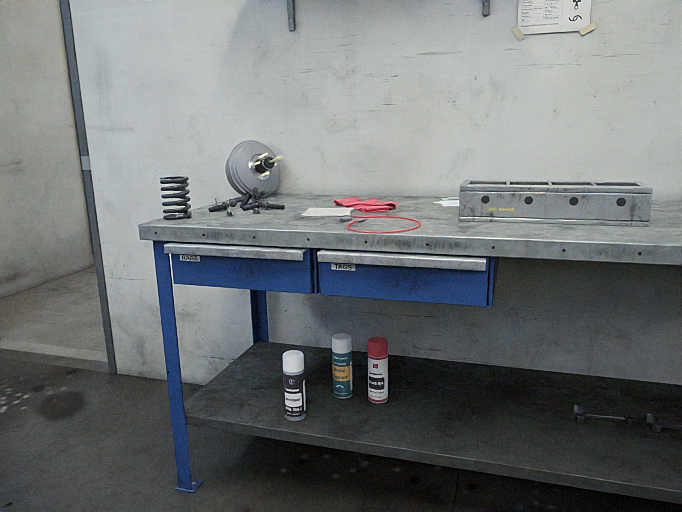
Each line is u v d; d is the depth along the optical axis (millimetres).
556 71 1779
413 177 1998
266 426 1640
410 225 1439
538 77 1799
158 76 2210
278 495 1746
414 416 1677
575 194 1380
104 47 2252
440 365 2023
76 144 4483
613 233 1282
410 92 1931
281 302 2283
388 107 1966
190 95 2187
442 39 1860
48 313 3532
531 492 1732
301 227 1447
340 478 1823
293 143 2105
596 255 1206
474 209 1463
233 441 2051
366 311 2177
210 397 1824
